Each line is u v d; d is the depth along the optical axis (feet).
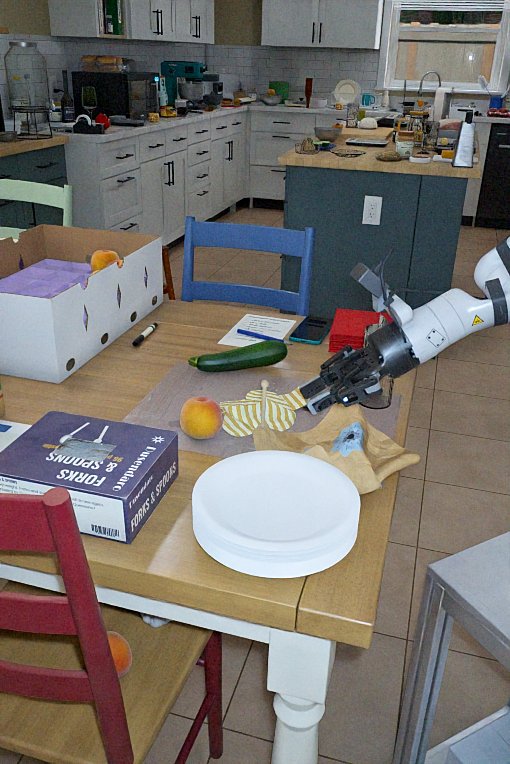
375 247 10.396
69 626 2.492
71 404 3.972
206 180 17.391
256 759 4.641
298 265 10.861
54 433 3.194
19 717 3.223
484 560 3.457
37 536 2.216
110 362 4.517
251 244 5.734
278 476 3.114
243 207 21.181
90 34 13.242
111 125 13.519
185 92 17.463
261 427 3.603
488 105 19.721
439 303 3.124
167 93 17.747
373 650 5.521
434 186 9.790
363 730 4.863
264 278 14.561
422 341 3.091
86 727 3.185
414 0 19.255
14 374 4.276
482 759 3.809
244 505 2.908
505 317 3.089
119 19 14.088
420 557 6.564
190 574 2.709
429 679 3.633
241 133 19.648
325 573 2.735
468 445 8.494
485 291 3.176
